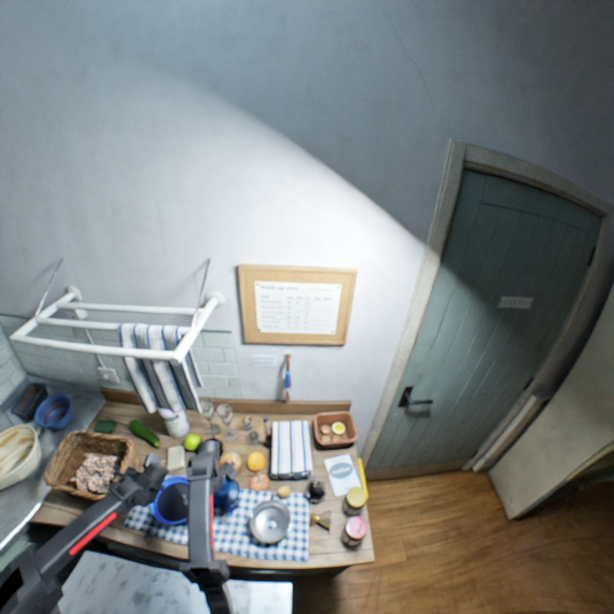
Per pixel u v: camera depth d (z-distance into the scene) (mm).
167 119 564
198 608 445
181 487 767
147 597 446
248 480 831
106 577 465
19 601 256
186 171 634
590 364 906
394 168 653
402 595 891
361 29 474
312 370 1009
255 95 554
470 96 551
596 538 1016
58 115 499
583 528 1047
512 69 486
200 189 660
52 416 879
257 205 690
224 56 499
